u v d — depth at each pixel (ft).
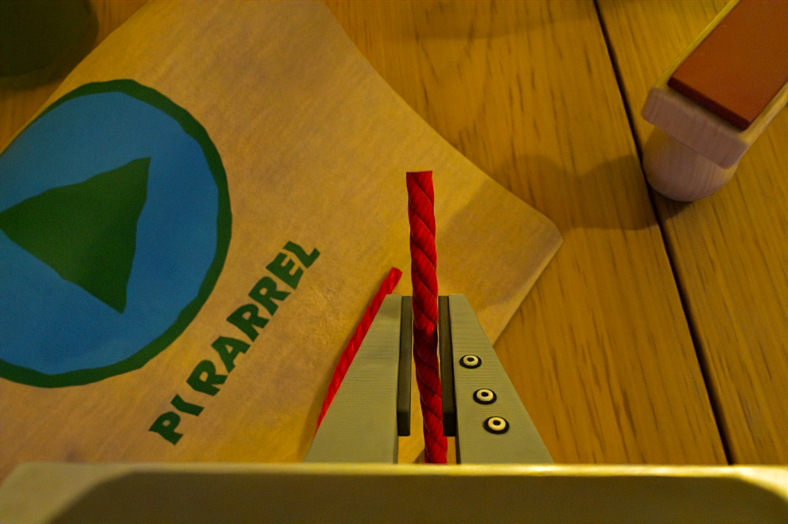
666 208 0.791
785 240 0.764
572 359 0.727
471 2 0.942
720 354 0.717
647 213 0.791
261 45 0.652
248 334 0.720
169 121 0.626
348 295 0.745
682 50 0.881
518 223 0.782
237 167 0.689
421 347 0.398
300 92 0.707
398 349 0.364
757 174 0.800
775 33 0.584
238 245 0.712
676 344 0.726
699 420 0.692
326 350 0.731
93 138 0.606
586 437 0.693
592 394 0.711
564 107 0.859
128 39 0.630
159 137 0.624
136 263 0.643
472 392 0.328
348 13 0.951
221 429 0.711
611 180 0.812
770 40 0.581
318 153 0.740
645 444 0.686
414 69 0.902
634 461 0.680
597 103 0.858
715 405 0.700
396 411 0.327
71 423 0.618
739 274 0.751
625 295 0.752
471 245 0.766
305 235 0.741
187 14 0.623
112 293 0.629
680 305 0.744
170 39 0.621
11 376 0.576
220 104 0.647
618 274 0.763
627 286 0.756
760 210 0.781
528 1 0.935
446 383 0.345
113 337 0.638
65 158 0.600
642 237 0.779
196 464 0.191
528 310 0.753
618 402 0.705
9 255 0.579
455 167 0.792
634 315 0.742
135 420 0.661
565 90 0.870
